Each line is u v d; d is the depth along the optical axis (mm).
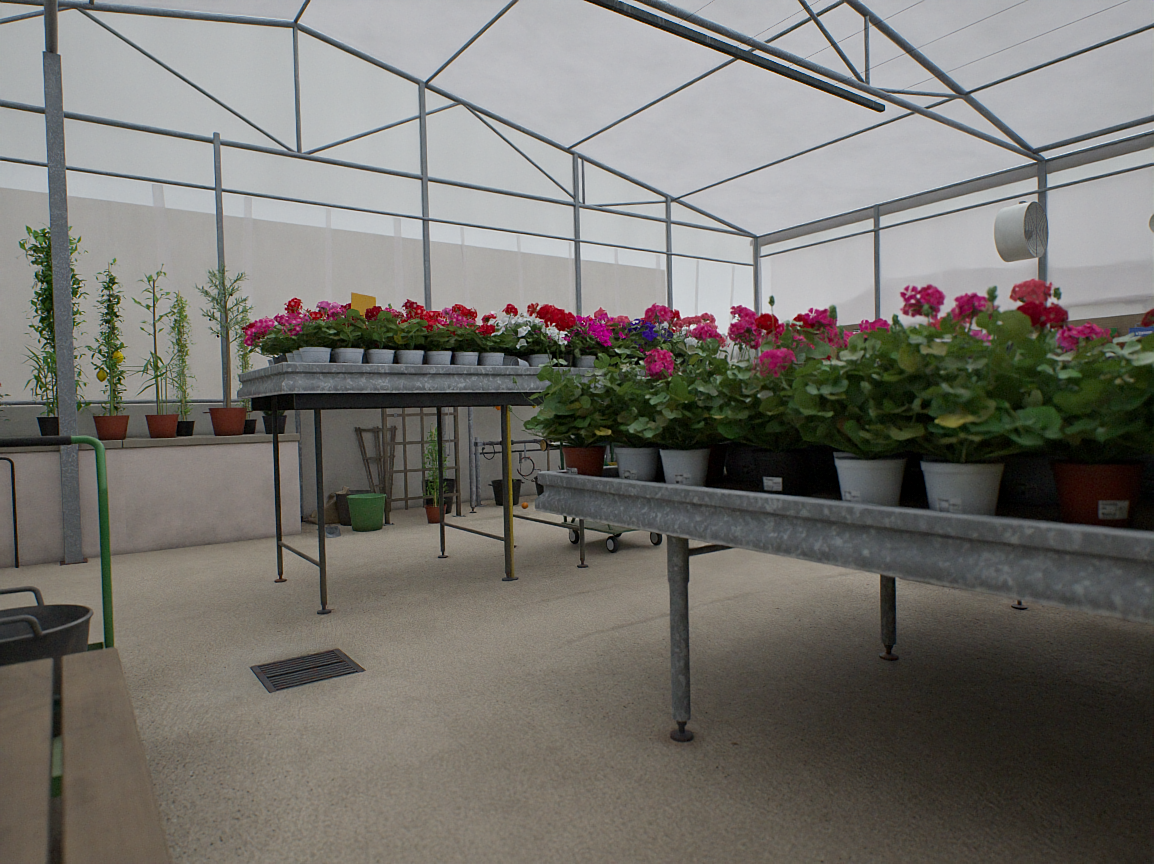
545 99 6725
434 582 3633
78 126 5168
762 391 1742
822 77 5819
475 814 1527
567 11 5443
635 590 3378
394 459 6439
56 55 4274
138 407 5307
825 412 1440
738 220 8897
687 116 6686
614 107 6696
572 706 2072
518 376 3609
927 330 1439
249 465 5024
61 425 4303
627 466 2086
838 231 8335
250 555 4462
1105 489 1216
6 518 4259
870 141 6690
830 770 1675
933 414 1209
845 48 5437
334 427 6131
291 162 6010
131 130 5355
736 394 1719
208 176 5653
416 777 1688
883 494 1427
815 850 1376
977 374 1391
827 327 1812
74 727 955
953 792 1568
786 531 1490
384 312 3246
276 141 5931
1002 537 1142
